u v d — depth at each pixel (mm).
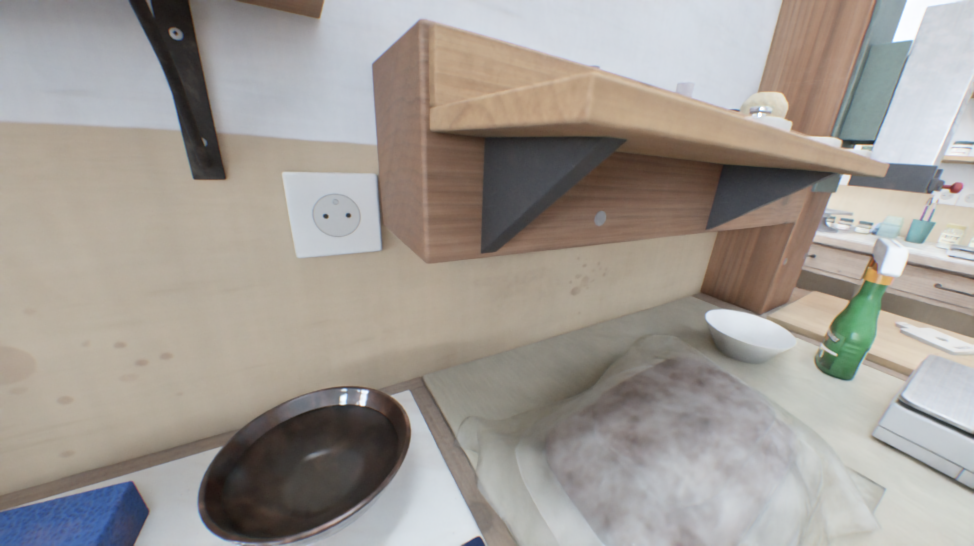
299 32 271
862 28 536
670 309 737
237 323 321
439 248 251
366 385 423
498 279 480
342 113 309
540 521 285
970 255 1244
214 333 313
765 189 393
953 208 1576
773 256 702
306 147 303
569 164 170
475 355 507
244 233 299
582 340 582
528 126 130
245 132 275
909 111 532
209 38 244
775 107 545
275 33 264
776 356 575
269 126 283
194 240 281
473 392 435
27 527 207
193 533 251
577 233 326
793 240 686
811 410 444
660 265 706
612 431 278
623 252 619
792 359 569
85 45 212
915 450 363
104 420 287
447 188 238
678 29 501
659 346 581
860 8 534
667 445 260
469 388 442
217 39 247
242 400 347
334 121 307
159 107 242
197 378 318
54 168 223
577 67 248
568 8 393
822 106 597
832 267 1589
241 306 318
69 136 222
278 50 268
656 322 670
